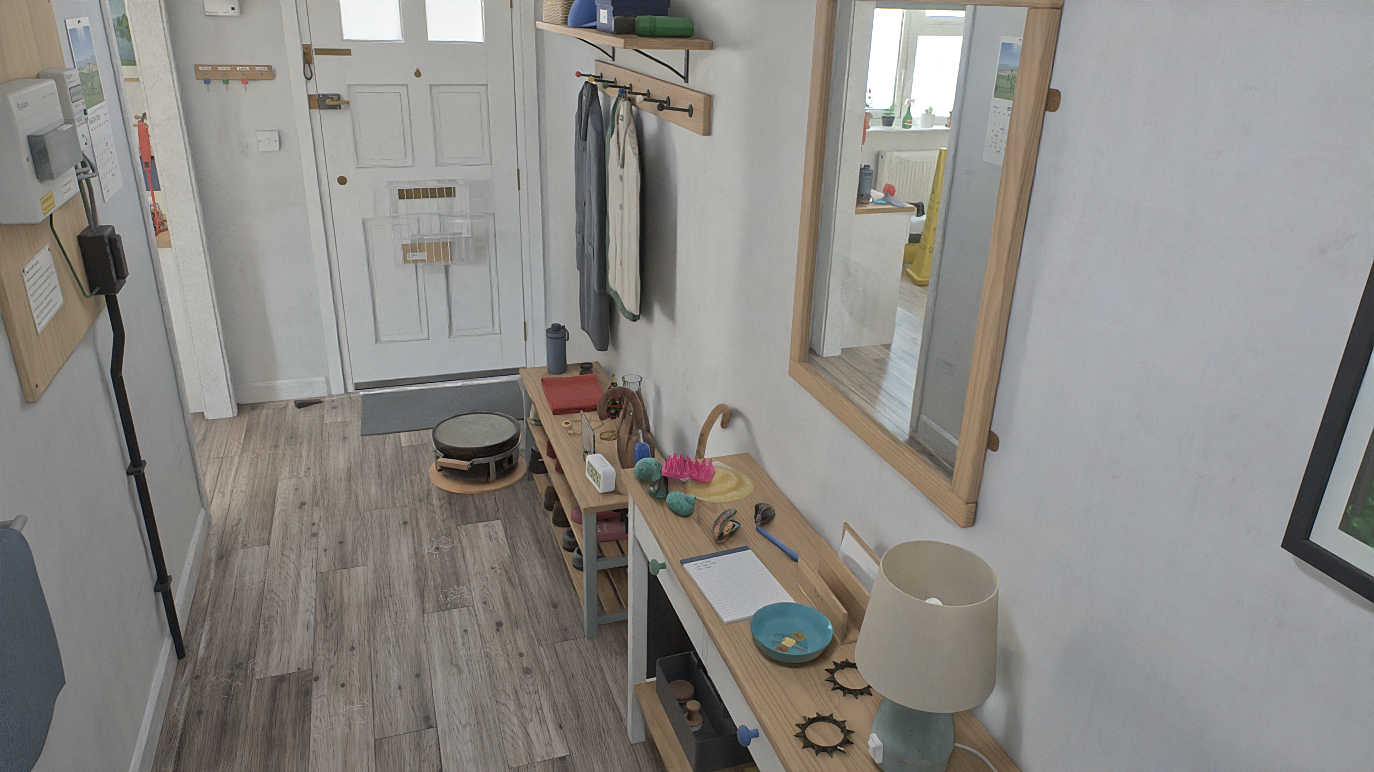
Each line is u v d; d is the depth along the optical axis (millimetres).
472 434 3712
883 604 1241
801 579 1752
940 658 1204
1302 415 894
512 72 4197
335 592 3029
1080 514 1199
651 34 2290
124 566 2341
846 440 1795
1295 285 887
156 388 2862
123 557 2341
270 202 4069
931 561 1343
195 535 3146
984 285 1301
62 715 1832
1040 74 1158
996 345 1300
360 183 4163
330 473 3758
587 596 2789
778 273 2017
